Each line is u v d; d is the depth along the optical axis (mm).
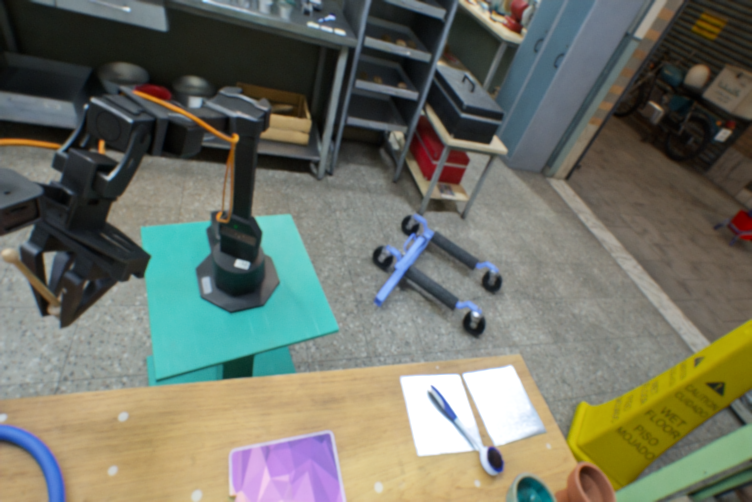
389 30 2478
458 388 764
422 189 2582
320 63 2549
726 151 5276
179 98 2253
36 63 2127
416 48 2443
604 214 3554
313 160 2683
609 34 2942
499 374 820
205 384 621
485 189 3173
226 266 887
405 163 3060
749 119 5106
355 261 2117
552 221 3146
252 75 2558
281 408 632
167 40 2302
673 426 1423
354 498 574
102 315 1483
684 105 5453
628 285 2821
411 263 2105
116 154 2121
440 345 1892
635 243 3335
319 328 949
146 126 394
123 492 497
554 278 2591
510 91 3577
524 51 3415
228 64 2476
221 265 884
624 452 1567
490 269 2216
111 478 503
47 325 1397
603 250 3072
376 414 675
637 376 2174
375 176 2788
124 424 549
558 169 3702
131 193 1958
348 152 2906
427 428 685
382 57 2657
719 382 1286
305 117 2494
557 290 2507
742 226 3905
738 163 5148
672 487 661
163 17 1712
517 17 3588
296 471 572
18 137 1985
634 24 2928
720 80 4815
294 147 2417
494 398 774
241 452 567
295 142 2417
